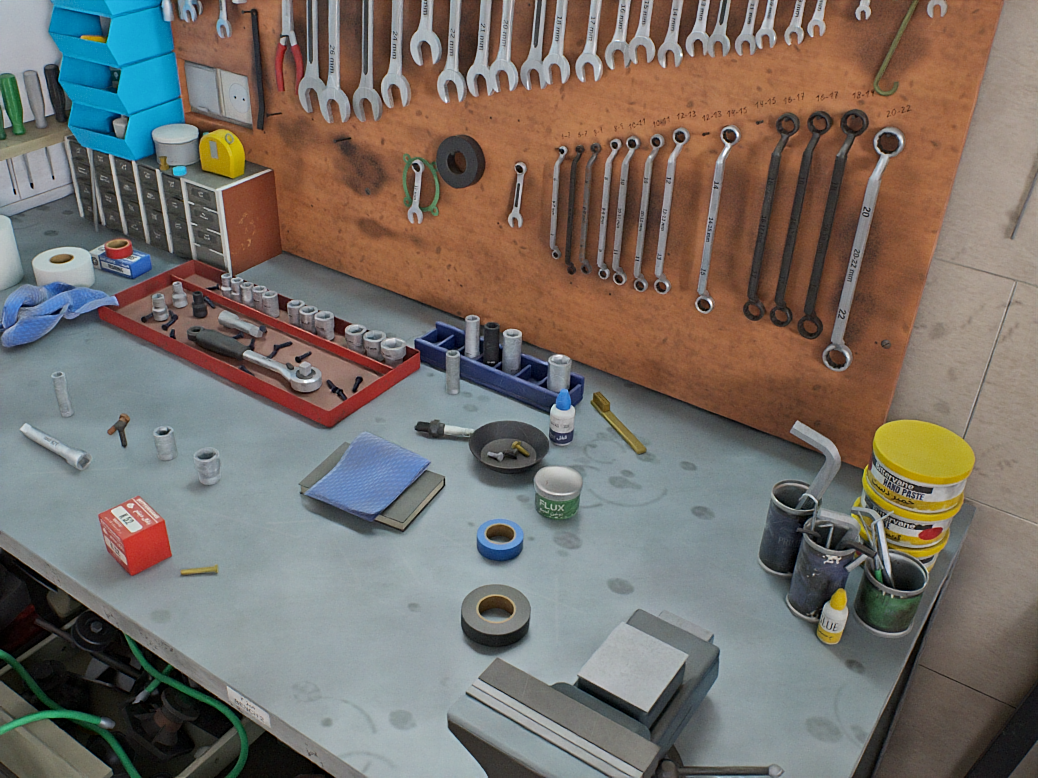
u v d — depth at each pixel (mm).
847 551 1036
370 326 1590
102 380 1436
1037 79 1030
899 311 1193
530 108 1362
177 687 1700
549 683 1012
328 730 955
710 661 947
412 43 1388
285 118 1640
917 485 1069
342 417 1373
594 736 762
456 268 1571
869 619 1078
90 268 1659
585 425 1387
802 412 1331
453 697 993
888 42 1068
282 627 1061
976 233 1133
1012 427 1208
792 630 1083
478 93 1371
